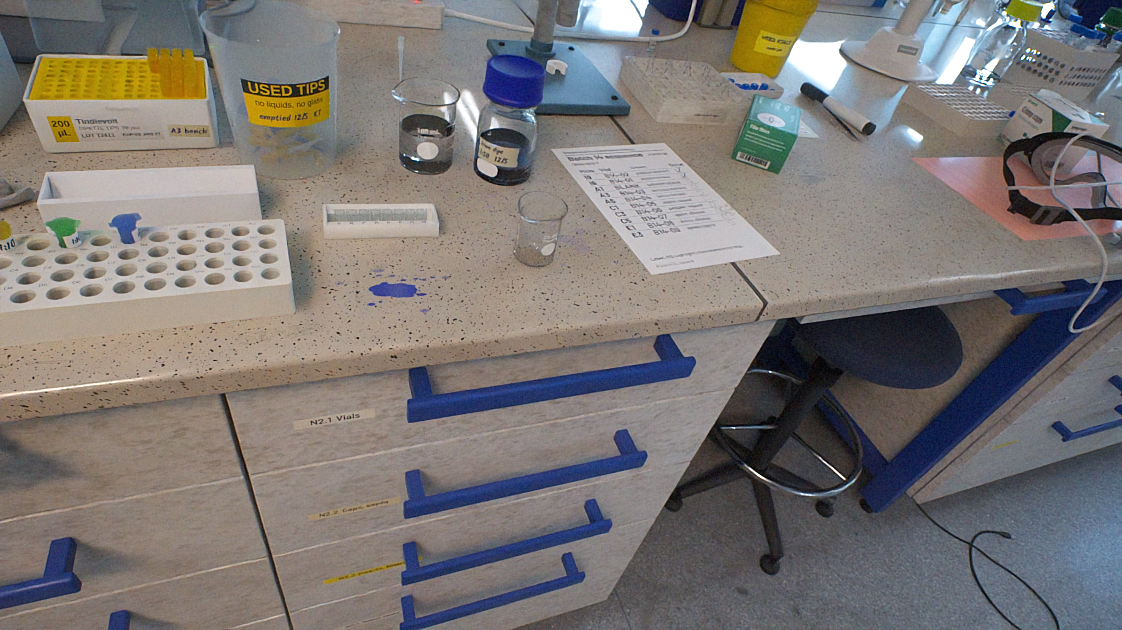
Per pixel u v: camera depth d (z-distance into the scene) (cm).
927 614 131.1
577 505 76.2
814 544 138.7
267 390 44.0
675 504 137.7
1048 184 81.5
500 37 85.1
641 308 47.4
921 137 87.0
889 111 92.7
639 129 71.3
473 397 46.3
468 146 60.9
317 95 47.1
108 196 41.3
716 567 130.1
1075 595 141.6
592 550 89.1
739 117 76.7
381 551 67.3
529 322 43.9
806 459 156.6
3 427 38.5
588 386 50.5
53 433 40.2
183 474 47.4
